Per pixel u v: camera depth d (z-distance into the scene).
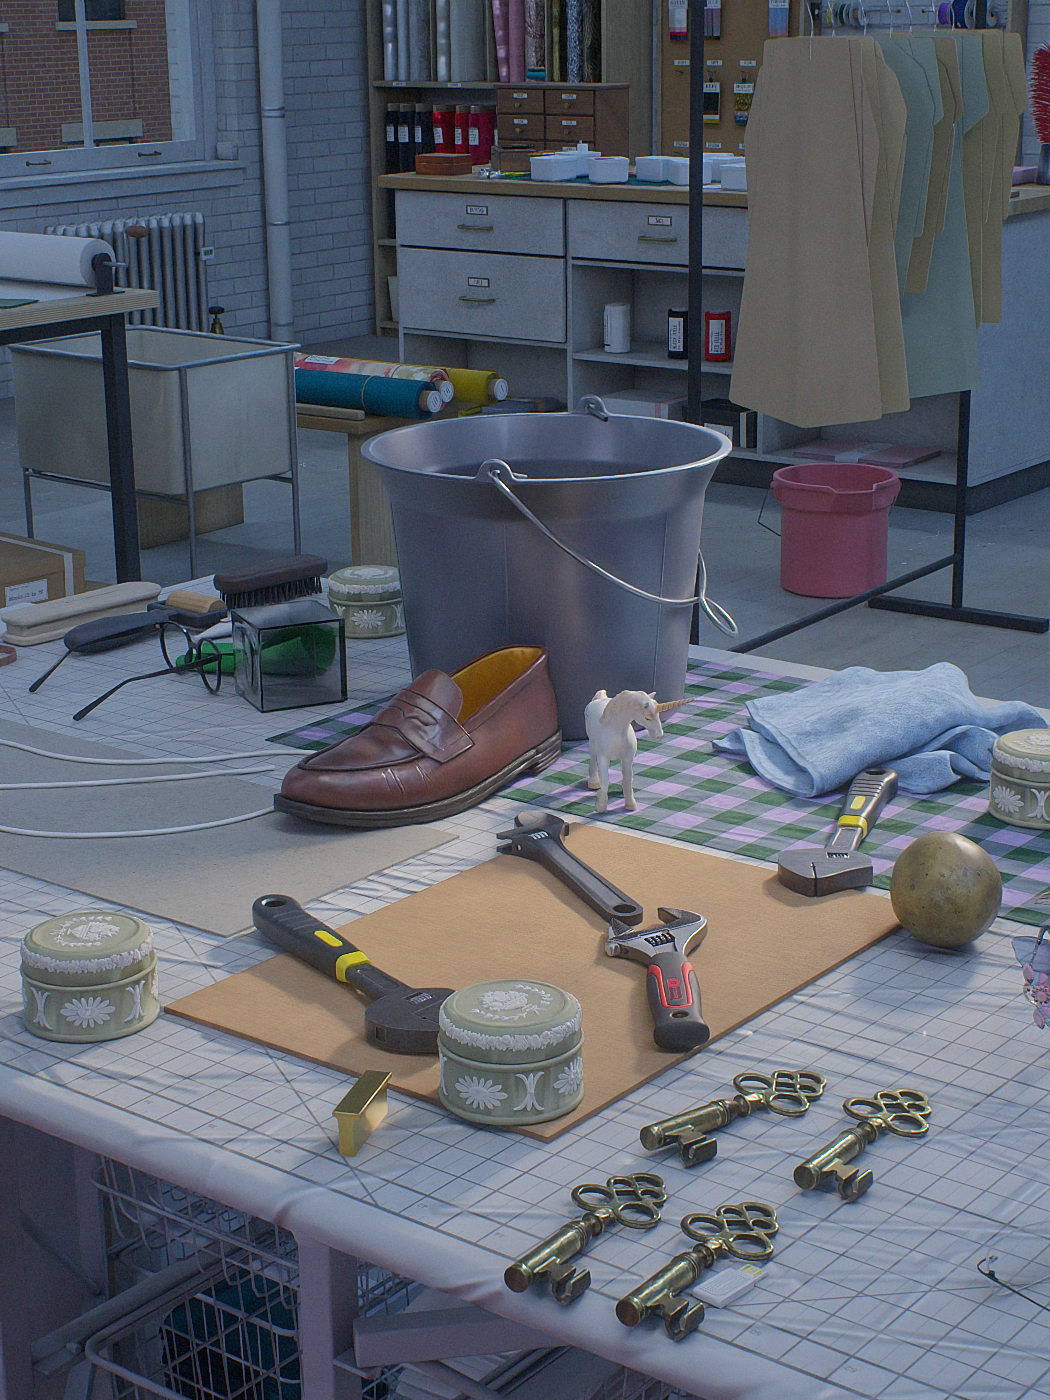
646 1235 1.219
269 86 10.261
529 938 1.588
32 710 2.121
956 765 1.879
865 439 7.736
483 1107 1.327
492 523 1.943
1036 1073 1.394
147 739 2.034
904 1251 1.201
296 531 5.985
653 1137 1.292
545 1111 1.330
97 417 5.803
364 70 10.851
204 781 1.917
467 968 1.541
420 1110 1.357
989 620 6.002
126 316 9.653
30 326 5.160
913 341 5.579
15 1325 1.616
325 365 6.588
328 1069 1.410
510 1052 1.316
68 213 9.641
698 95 4.729
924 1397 1.079
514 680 1.901
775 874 1.695
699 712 2.083
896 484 6.335
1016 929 1.603
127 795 1.886
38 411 5.948
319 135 10.692
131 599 2.405
